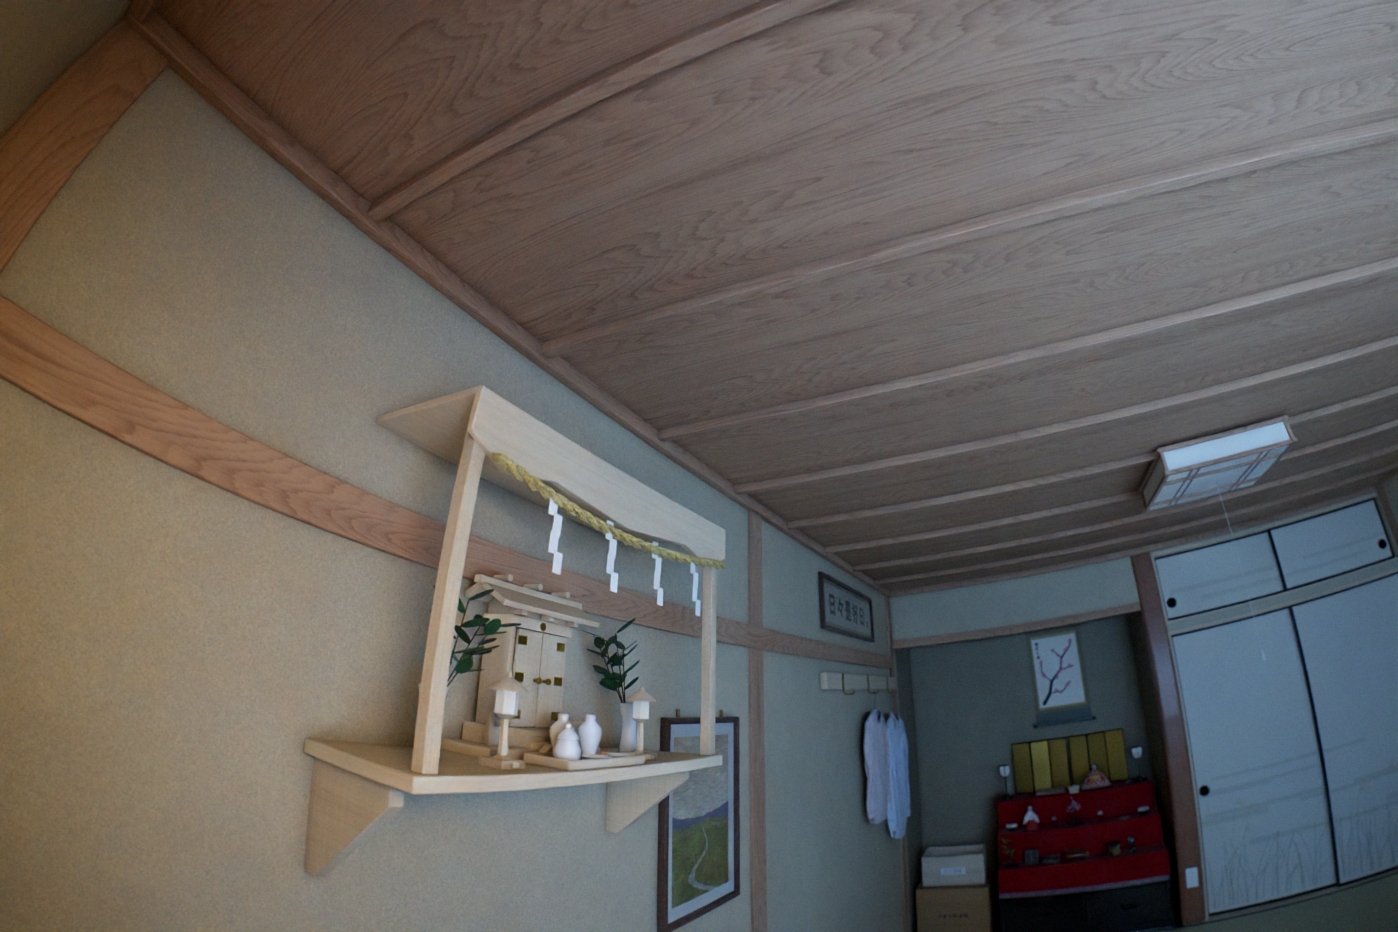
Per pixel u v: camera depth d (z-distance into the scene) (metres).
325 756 0.574
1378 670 2.351
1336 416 1.803
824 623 2.591
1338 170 0.831
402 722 0.755
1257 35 0.645
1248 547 3.131
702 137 0.848
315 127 0.766
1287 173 0.853
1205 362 1.418
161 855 0.368
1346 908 1.612
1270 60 0.674
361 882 0.578
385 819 0.534
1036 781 3.369
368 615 0.768
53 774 0.303
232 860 0.441
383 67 0.700
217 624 0.551
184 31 0.582
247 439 0.647
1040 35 0.694
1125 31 0.674
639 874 1.097
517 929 0.767
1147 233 1.008
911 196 0.951
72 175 0.460
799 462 1.888
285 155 0.758
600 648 1.131
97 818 0.325
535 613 0.994
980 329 1.276
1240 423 1.787
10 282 0.384
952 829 3.462
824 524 2.387
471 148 0.808
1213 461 1.776
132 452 0.505
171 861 0.375
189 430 0.571
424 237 0.995
